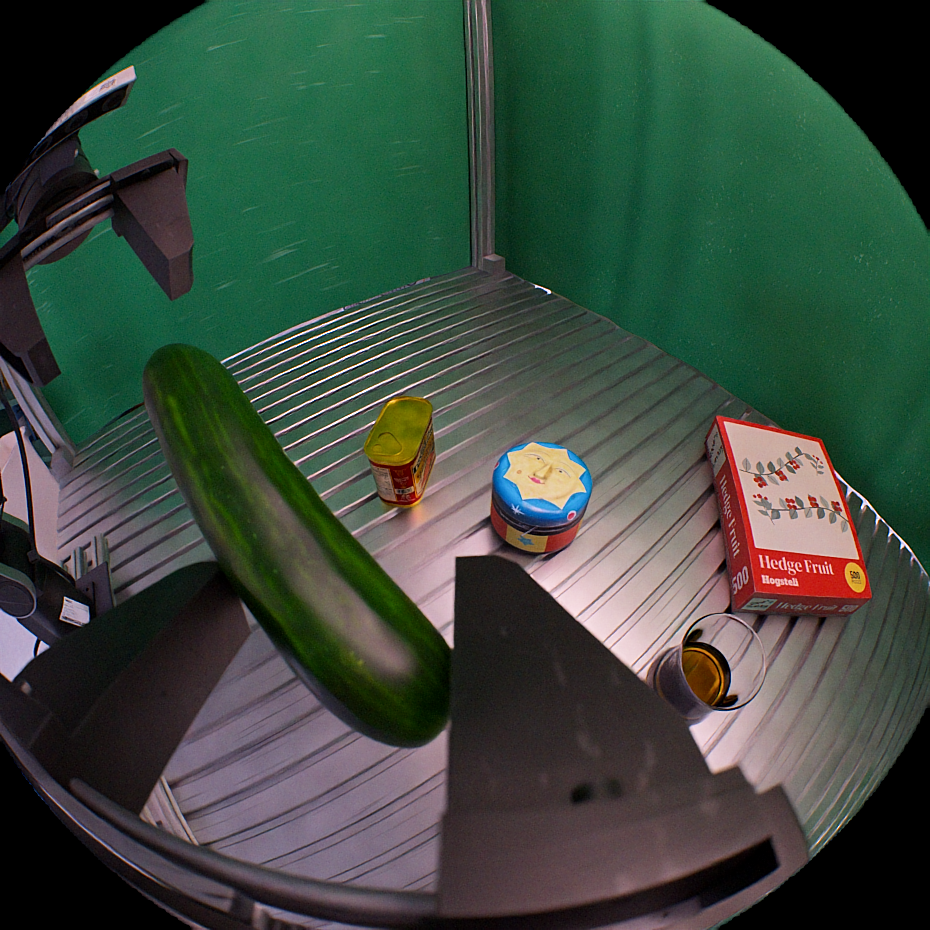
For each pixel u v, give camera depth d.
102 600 0.365
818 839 0.146
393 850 0.253
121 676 0.057
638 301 0.678
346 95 0.531
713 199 0.459
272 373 0.681
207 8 0.201
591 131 0.544
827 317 0.403
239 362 0.720
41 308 0.418
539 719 0.053
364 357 0.694
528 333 0.727
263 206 0.598
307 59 0.441
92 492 0.515
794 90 0.208
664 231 0.562
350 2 0.371
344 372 0.673
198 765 0.281
